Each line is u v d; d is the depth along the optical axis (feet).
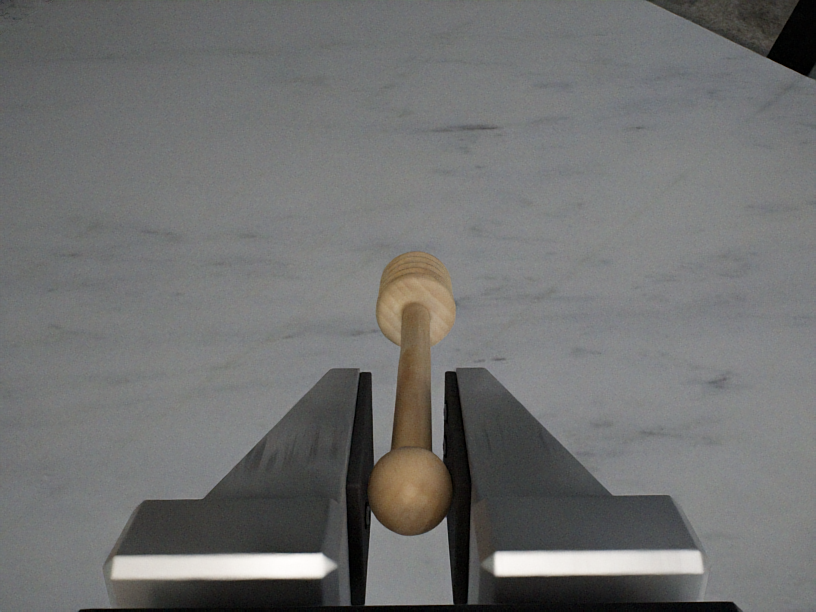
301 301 1.931
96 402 1.778
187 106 2.274
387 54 2.408
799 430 1.776
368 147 2.204
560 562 0.236
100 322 1.889
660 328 1.910
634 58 2.420
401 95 2.315
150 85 2.317
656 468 1.721
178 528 0.247
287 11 2.505
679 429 1.771
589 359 1.861
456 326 1.902
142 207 2.076
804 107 2.322
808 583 1.598
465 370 0.396
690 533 0.246
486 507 0.259
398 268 0.604
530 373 1.839
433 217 2.077
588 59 2.413
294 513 0.255
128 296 1.929
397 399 0.408
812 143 2.245
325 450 0.317
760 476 1.716
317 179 2.138
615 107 2.306
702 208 2.111
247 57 2.388
